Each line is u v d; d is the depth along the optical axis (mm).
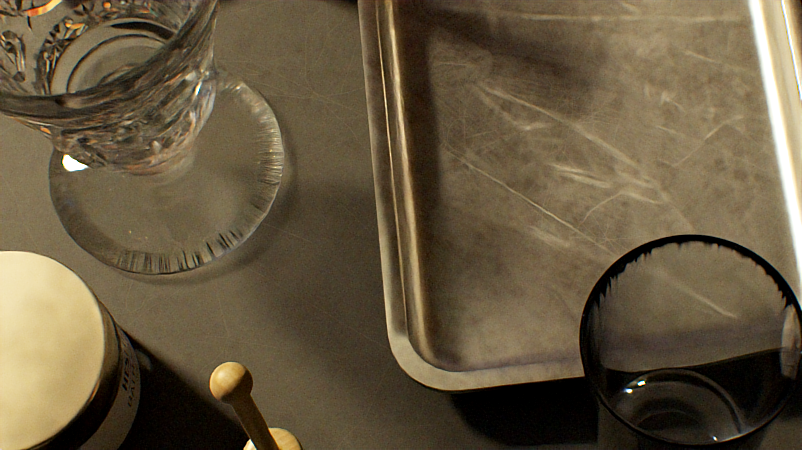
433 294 627
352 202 647
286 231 645
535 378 593
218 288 639
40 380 577
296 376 624
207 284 640
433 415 615
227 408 622
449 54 662
